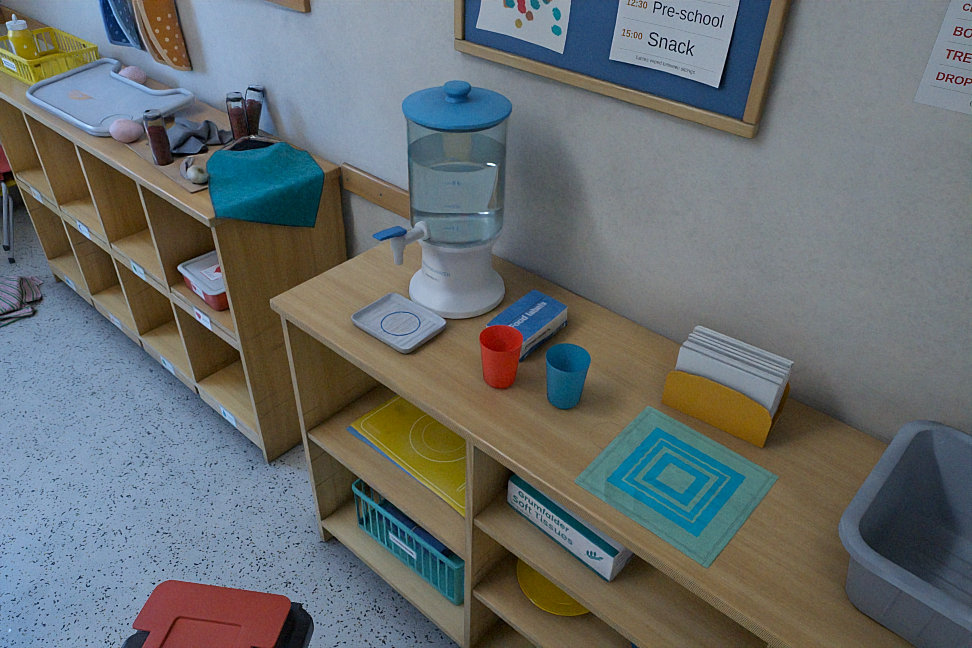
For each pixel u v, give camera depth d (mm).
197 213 1609
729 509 1038
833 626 899
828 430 1171
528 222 1482
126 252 2114
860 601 899
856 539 846
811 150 1042
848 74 966
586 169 1324
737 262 1202
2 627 1666
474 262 1350
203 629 1149
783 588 939
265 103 1937
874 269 1057
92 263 2489
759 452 1129
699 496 1055
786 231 1121
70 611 1702
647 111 1189
